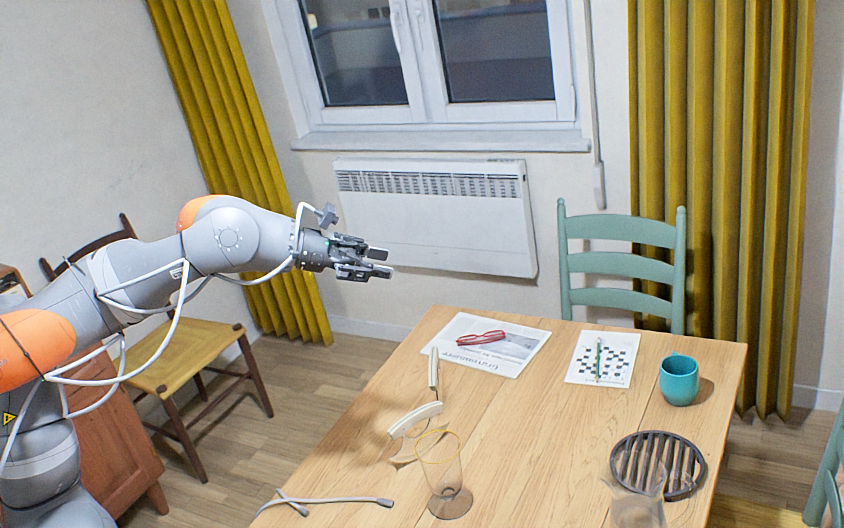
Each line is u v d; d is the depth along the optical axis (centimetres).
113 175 279.8
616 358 173.4
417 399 175.1
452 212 267.9
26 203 250.8
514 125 255.8
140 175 290.6
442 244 278.3
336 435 169.4
